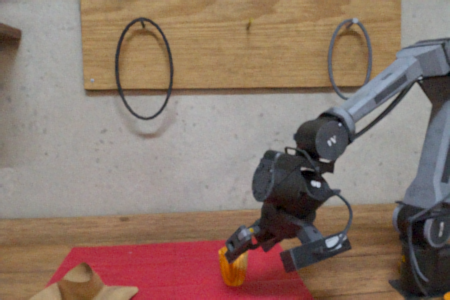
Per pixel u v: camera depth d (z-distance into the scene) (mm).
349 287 766
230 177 1053
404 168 1100
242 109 1036
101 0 955
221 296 738
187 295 743
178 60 990
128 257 918
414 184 738
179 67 992
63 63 978
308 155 600
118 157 1018
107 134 1008
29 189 1004
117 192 1028
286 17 1005
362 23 1026
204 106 1025
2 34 865
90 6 954
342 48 1028
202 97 1022
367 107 629
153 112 1014
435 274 716
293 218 630
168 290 763
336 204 1092
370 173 1092
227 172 1051
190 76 997
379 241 996
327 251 620
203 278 810
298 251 590
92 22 959
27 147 992
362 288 760
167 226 1031
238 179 1056
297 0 1003
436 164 705
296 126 1056
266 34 1005
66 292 674
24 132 987
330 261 885
